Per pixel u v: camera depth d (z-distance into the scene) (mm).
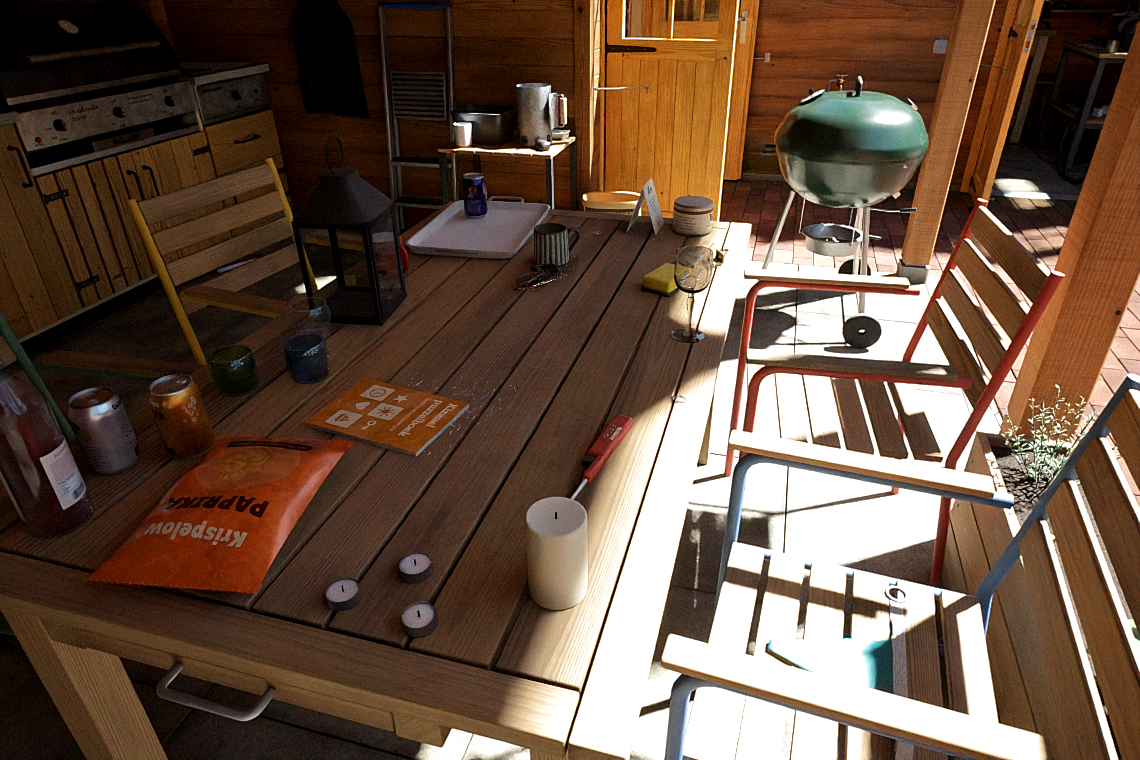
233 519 853
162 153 3383
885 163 2656
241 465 934
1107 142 1440
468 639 774
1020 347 1380
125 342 3066
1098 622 868
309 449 995
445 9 3601
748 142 5142
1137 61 1358
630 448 1075
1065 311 1554
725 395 2644
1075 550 972
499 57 3684
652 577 849
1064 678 898
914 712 784
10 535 923
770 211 4578
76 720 1058
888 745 985
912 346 1909
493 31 3631
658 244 1849
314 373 1282
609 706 703
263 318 3261
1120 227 1449
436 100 3788
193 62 3998
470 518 943
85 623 815
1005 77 4386
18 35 2803
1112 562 881
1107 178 1420
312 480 945
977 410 1462
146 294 3495
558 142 3608
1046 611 992
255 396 1216
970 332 1582
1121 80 1415
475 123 3525
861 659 1098
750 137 5122
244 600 825
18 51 2773
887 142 2629
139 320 3256
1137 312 3225
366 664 748
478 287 1615
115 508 967
